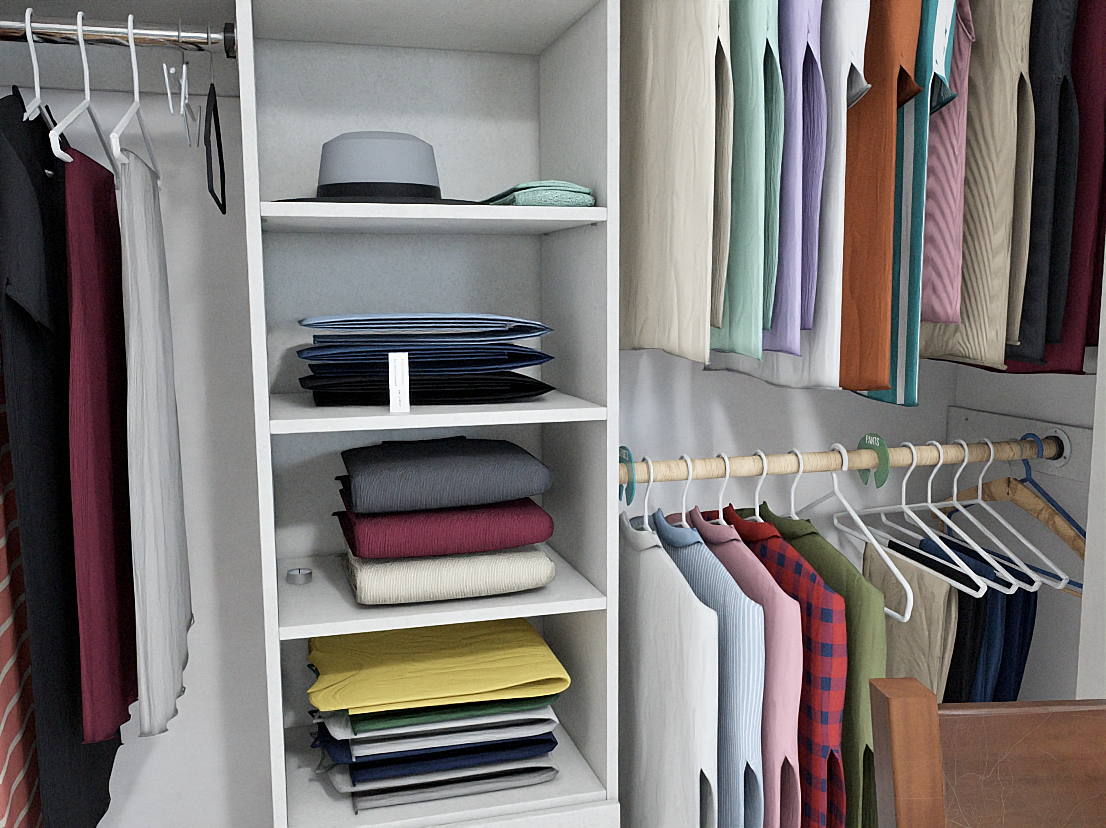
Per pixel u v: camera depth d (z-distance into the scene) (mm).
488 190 1713
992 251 1417
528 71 1706
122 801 1682
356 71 1631
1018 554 1875
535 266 1752
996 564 1543
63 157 1110
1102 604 1259
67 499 1324
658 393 1852
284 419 1320
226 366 1640
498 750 1538
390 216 1319
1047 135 1401
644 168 1453
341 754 1462
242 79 1248
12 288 1082
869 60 1368
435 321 1438
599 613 1509
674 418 1867
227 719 1712
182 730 1694
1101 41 1404
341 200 1354
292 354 1659
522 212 1366
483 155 1703
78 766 1277
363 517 1420
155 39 1268
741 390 1897
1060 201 1426
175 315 1609
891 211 1340
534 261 1750
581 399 1539
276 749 1366
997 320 1420
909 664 1657
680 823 1416
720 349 1380
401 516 1416
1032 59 1415
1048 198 1410
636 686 1561
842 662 1406
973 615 1590
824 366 1361
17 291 1084
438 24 1505
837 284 1334
